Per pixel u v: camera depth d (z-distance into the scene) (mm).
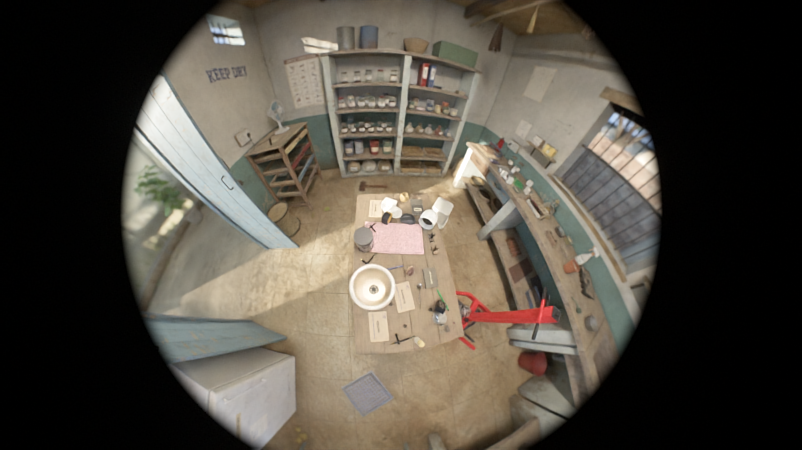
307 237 1571
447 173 2570
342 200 1974
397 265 731
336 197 2003
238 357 412
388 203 987
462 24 728
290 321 960
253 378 305
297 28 642
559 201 798
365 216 914
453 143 1902
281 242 1303
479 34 785
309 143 1616
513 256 1236
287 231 1493
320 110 1554
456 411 507
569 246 717
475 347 902
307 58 952
